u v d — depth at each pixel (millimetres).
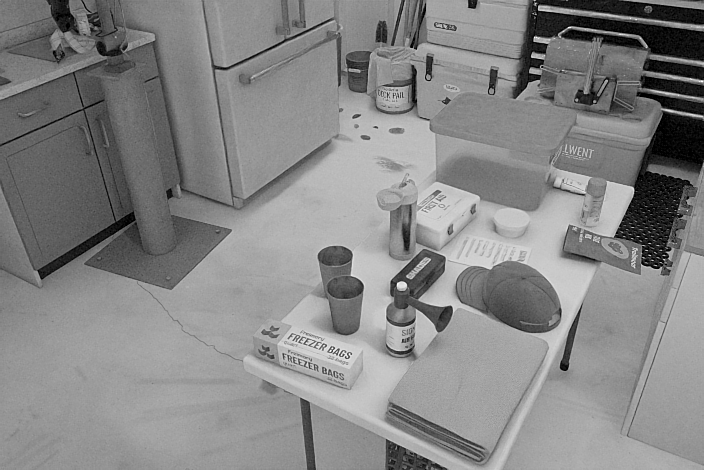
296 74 3324
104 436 2178
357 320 1484
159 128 3159
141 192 2819
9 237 2747
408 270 1616
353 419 1328
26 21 2871
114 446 2143
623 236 3072
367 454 2093
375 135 4044
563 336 1488
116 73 2528
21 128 2535
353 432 2167
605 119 3073
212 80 2943
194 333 2587
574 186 1981
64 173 2762
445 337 1387
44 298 2792
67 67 2609
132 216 3268
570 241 1703
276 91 3218
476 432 1184
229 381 2370
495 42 3726
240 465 2071
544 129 1874
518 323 1483
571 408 2229
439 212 1798
